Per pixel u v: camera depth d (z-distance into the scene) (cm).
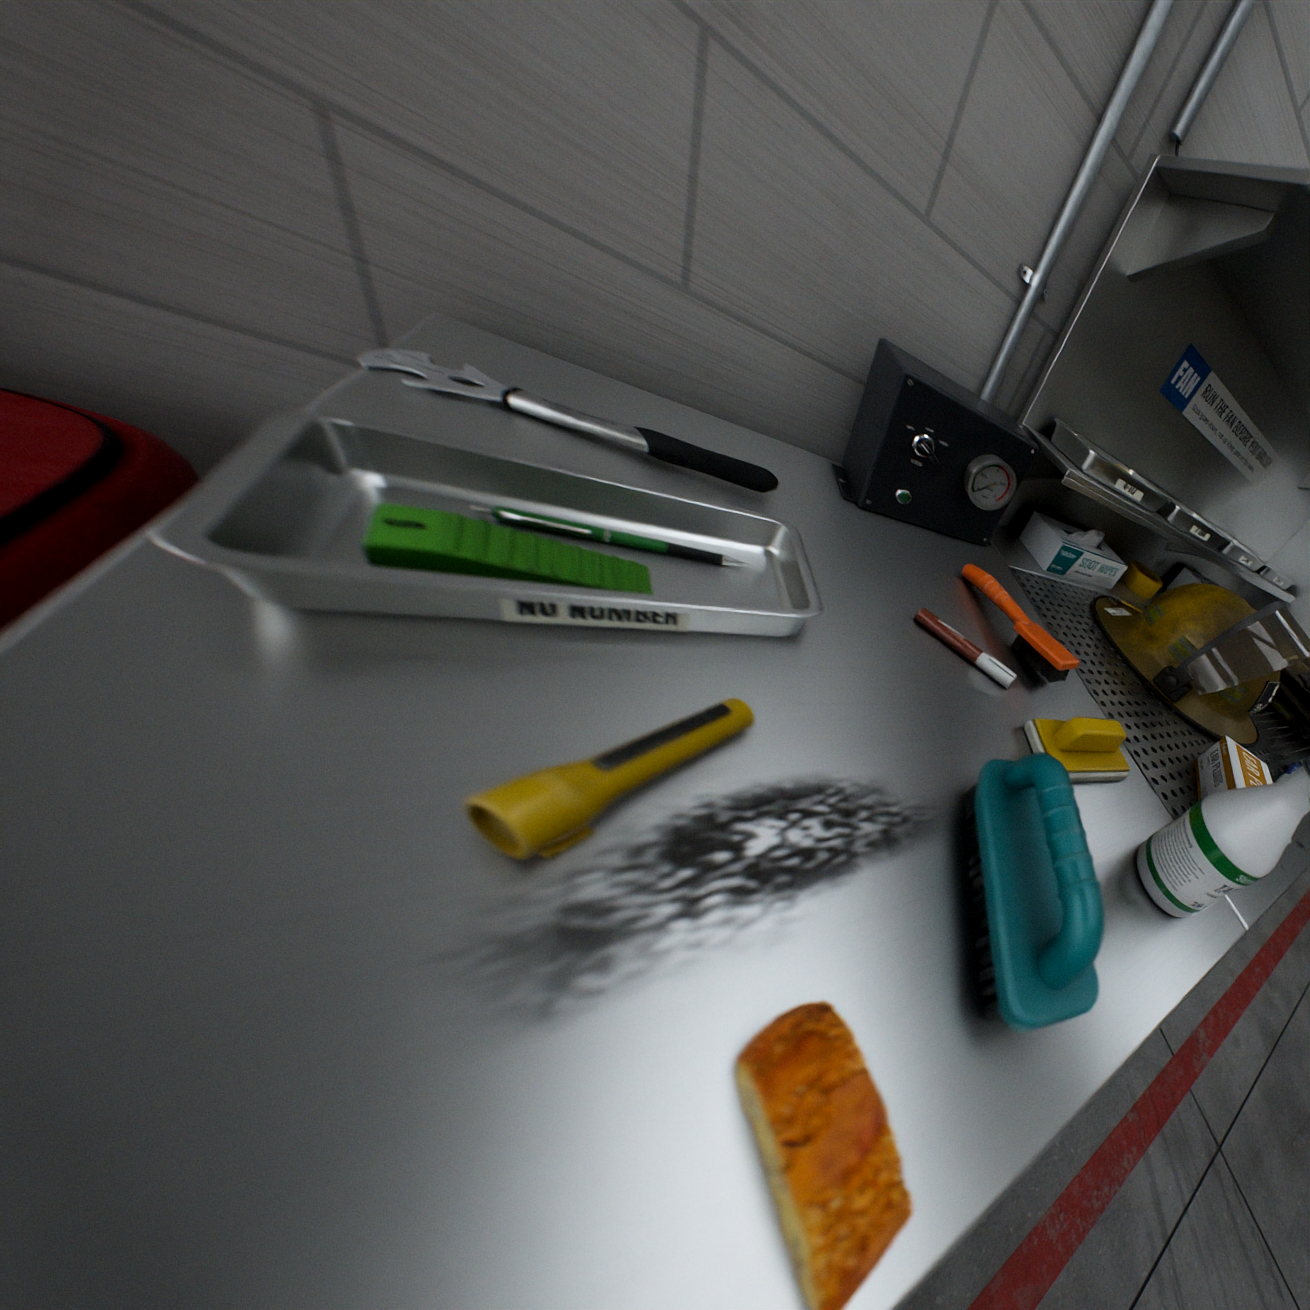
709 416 50.7
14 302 30.8
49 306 31.4
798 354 52.8
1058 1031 23.7
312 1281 10.5
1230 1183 100.5
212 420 37.9
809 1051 15.9
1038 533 78.4
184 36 27.4
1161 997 28.8
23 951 11.3
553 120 34.9
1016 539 81.1
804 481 52.2
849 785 27.3
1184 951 32.6
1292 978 161.6
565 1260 12.2
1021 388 68.4
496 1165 12.7
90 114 27.8
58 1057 10.7
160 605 16.8
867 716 32.0
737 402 53.5
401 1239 11.3
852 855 24.3
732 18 35.2
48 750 13.4
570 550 26.0
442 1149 12.4
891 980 21.2
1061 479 66.6
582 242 39.8
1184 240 52.5
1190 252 51.7
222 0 27.2
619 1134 14.1
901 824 27.3
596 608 24.3
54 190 28.9
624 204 39.3
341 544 21.2
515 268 39.2
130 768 14.0
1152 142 53.3
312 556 20.2
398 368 30.8
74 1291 9.2
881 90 41.2
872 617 40.7
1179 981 30.4
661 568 30.8
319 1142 11.6
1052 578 76.8
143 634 16.1
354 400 27.5
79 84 27.1
